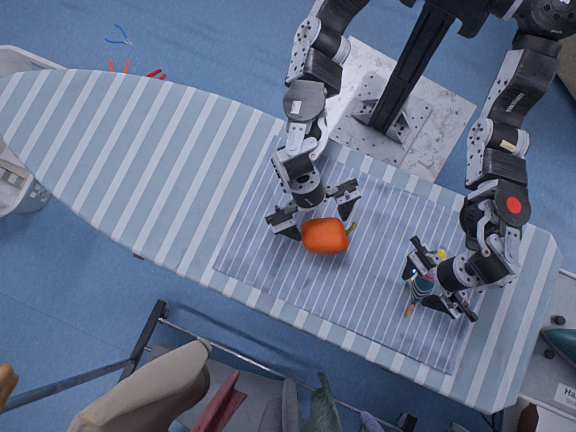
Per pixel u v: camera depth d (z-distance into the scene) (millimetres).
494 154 779
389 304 946
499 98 802
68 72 1041
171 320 1820
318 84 766
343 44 827
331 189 853
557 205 1909
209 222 979
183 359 749
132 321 1819
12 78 1038
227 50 2033
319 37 801
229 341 1806
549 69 767
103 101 1028
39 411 1757
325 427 982
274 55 2029
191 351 829
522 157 807
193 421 1621
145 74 2011
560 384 948
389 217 979
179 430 1746
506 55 812
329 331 938
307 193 809
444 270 806
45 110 1024
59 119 1020
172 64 2020
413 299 915
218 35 2046
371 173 1000
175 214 982
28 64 1806
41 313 1823
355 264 960
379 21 2060
